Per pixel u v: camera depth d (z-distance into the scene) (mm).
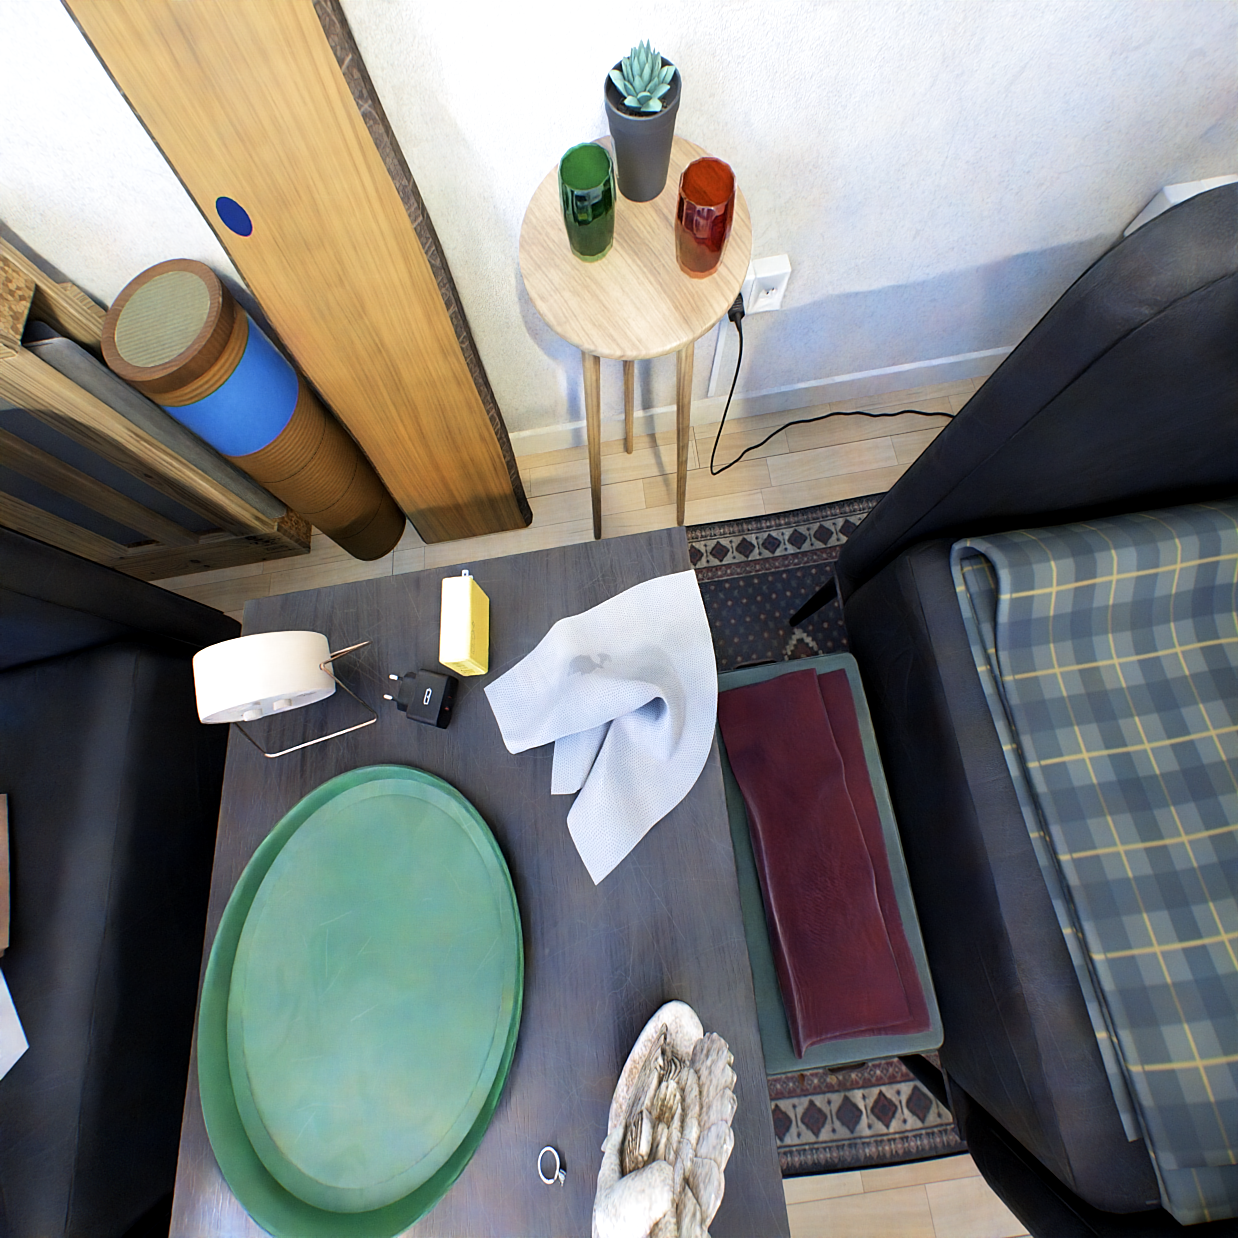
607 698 396
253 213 491
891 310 859
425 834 417
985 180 677
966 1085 482
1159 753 411
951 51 542
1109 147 661
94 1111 423
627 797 402
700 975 381
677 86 461
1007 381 359
